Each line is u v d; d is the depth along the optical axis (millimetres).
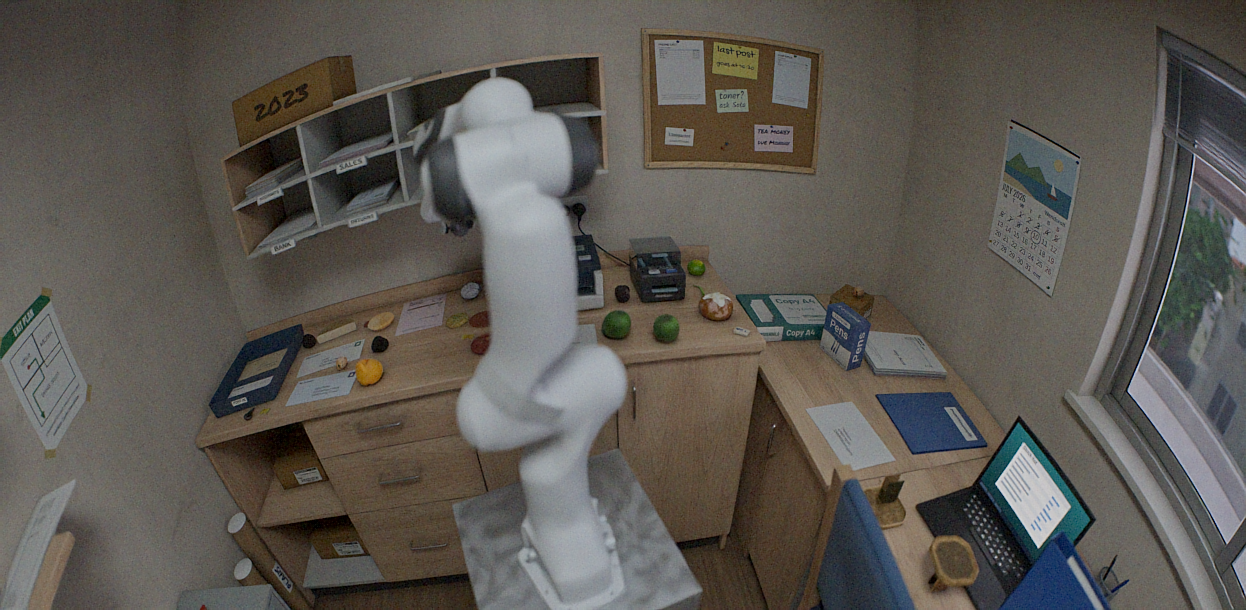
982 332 1262
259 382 1284
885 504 1040
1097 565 855
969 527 984
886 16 979
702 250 1577
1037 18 495
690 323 1322
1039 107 686
